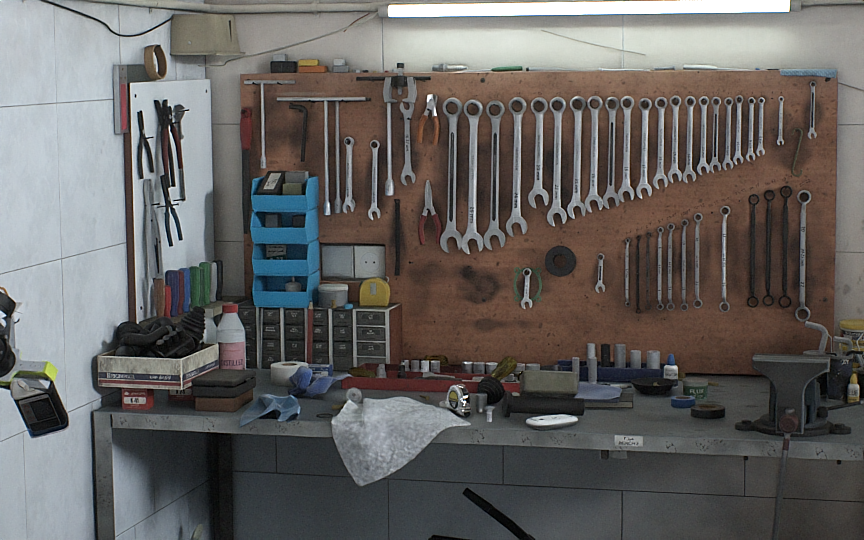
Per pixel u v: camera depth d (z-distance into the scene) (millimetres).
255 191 4594
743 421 3839
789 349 4422
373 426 3930
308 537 4817
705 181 4427
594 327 4535
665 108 4432
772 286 4415
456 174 4579
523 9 4470
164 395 4286
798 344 4415
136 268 4296
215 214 4782
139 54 4339
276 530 4838
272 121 4683
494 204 4536
